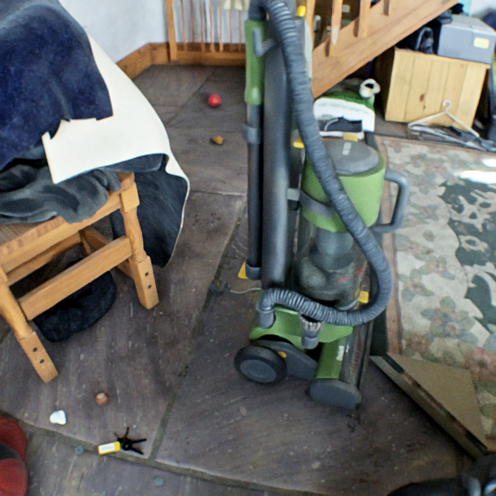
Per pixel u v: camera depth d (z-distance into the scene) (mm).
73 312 1125
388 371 1063
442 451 910
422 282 1330
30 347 968
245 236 1534
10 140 675
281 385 1071
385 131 2219
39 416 984
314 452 928
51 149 719
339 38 2037
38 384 1057
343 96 2225
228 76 2908
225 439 957
